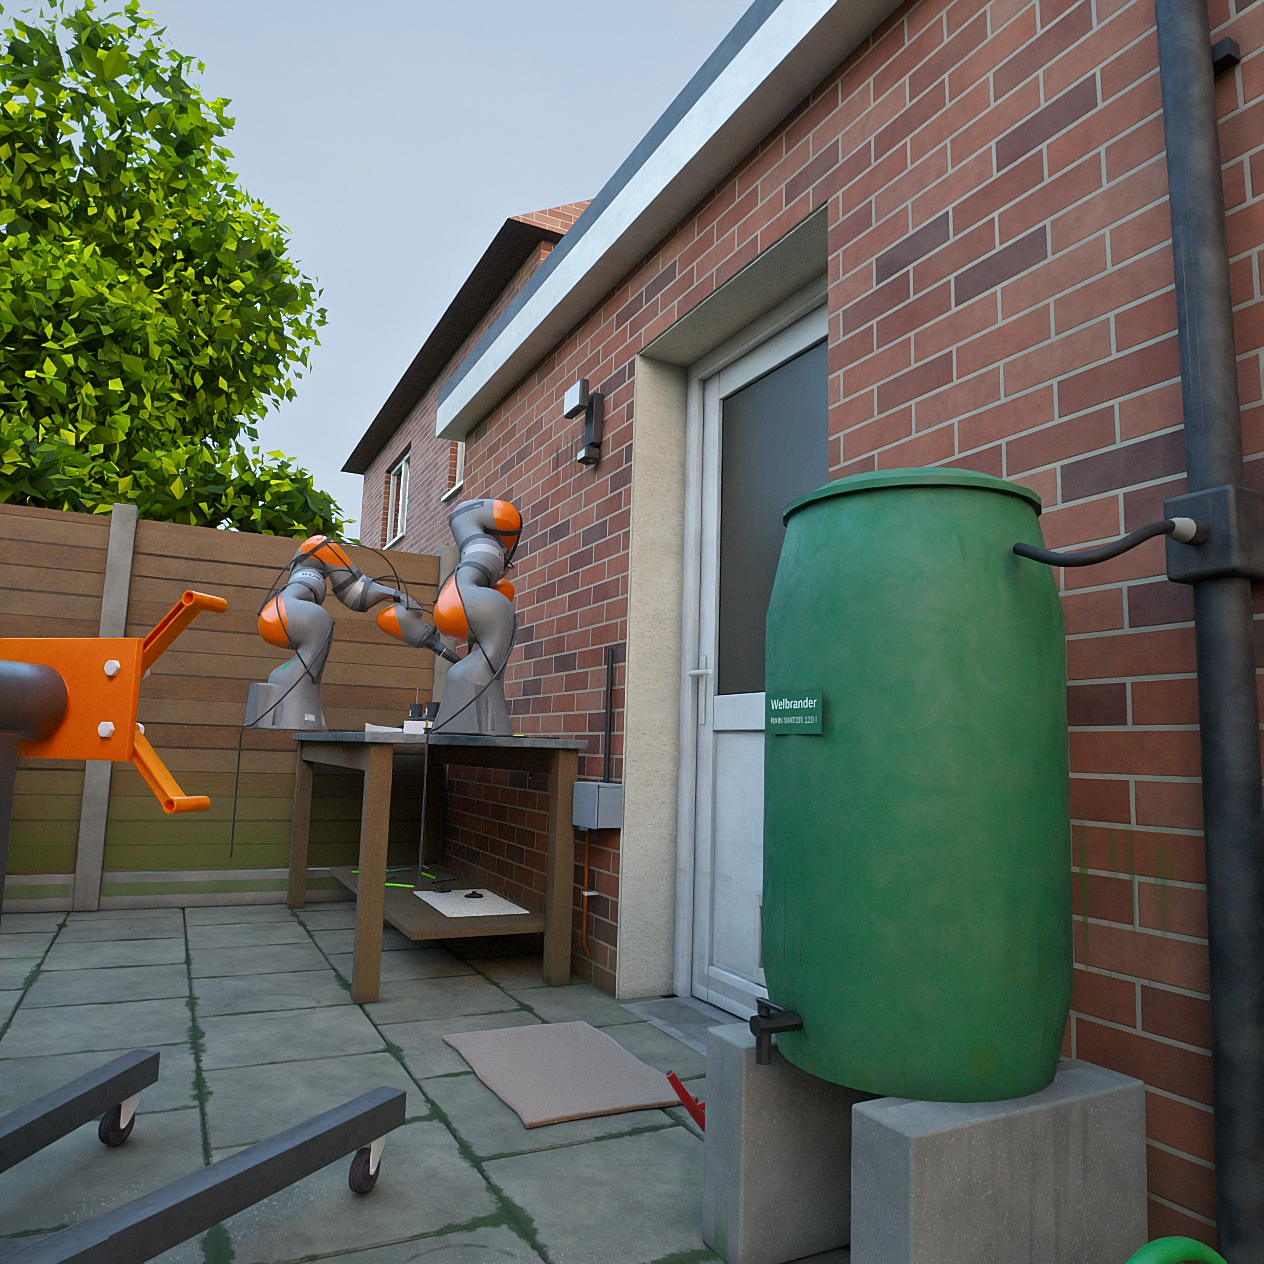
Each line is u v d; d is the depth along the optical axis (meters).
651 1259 1.365
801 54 2.161
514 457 4.148
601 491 3.243
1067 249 1.557
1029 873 1.191
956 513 1.257
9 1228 1.370
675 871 2.948
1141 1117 1.237
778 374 2.751
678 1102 1.974
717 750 2.873
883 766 1.209
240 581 4.329
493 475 4.411
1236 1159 1.109
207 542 4.279
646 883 2.896
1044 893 1.203
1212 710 1.188
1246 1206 1.095
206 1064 2.122
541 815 3.488
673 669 3.020
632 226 2.912
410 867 4.313
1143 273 1.424
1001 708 1.204
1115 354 1.459
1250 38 1.295
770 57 2.229
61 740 1.232
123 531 4.093
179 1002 2.609
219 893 4.144
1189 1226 1.233
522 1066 2.173
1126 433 1.430
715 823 2.847
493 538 2.905
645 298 3.054
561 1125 1.852
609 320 3.311
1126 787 1.381
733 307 2.729
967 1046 1.151
